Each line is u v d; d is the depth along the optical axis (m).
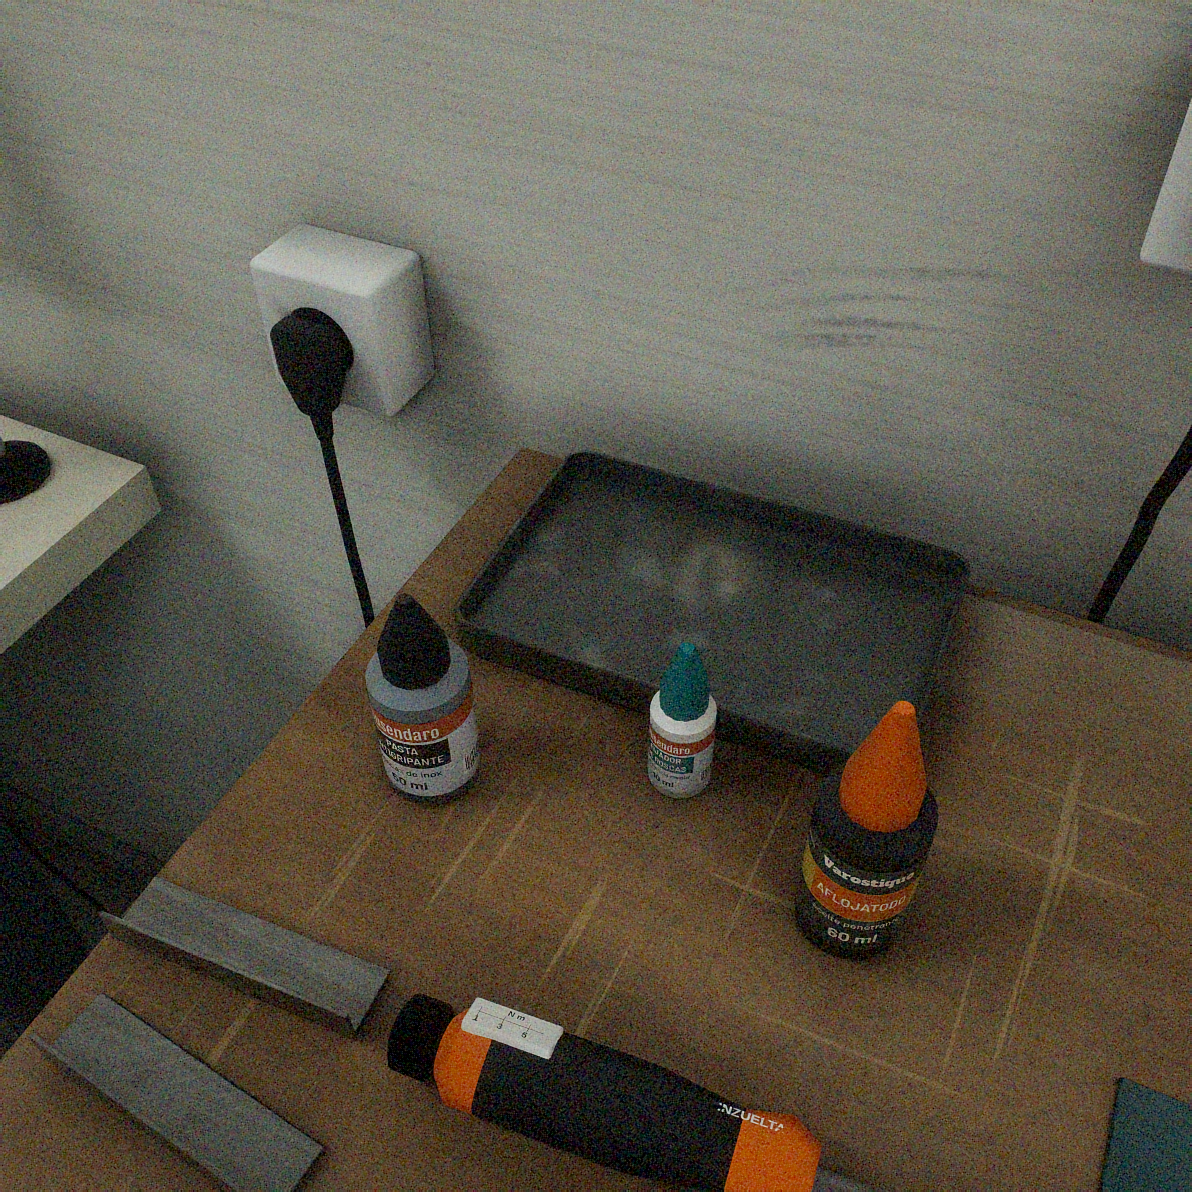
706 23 0.455
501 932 0.427
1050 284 0.462
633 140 0.502
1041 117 0.423
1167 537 0.512
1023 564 0.556
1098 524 0.523
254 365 0.715
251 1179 0.363
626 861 0.447
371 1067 0.392
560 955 0.420
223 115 0.595
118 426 0.826
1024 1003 0.406
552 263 0.564
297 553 0.829
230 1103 0.379
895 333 0.507
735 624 0.529
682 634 0.525
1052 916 0.429
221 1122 0.375
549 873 0.444
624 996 0.409
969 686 0.506
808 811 0.462
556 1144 0.356
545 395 0.623
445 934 0.427
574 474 0.593
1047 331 0.475
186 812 1.255
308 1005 0.390
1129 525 0.516
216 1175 0.351
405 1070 0.374
